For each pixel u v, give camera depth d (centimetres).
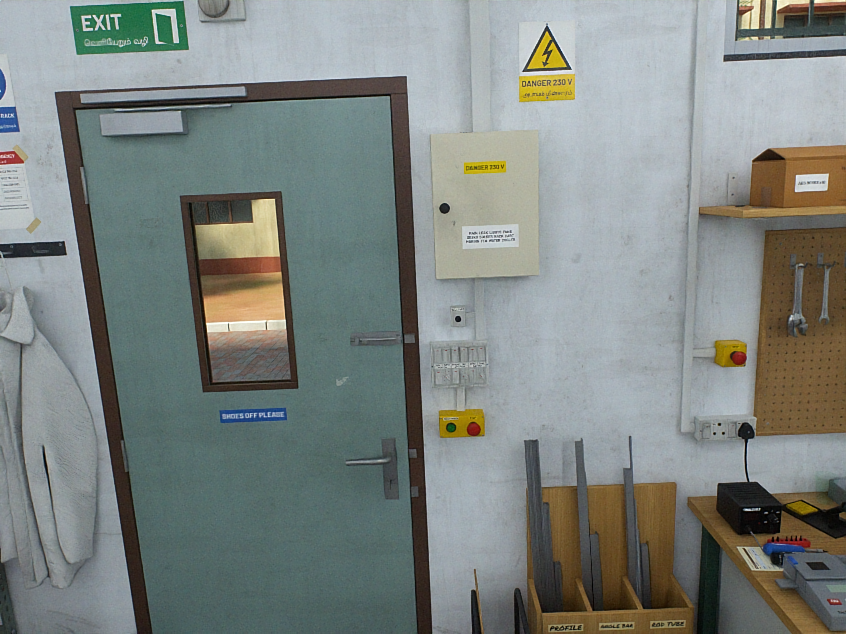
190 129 173.9
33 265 181.3
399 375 188.1
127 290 183.0
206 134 174.2
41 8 167.5
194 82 171.3
